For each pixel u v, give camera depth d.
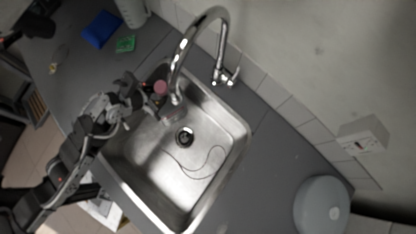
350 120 0.383
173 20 0.651
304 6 0.279
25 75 1.168
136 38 0.665
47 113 1.413
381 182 0.423
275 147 0.586
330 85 0.364
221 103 0.612
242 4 0.383
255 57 0.499
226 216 0.528
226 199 0.541
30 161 1.348
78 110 0.585
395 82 0.228
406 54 0.184
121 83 0.381
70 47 0.649
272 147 0.586
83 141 0.342
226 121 0.681
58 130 1.444
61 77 0.614
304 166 0.574
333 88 0.363
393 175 0.361
